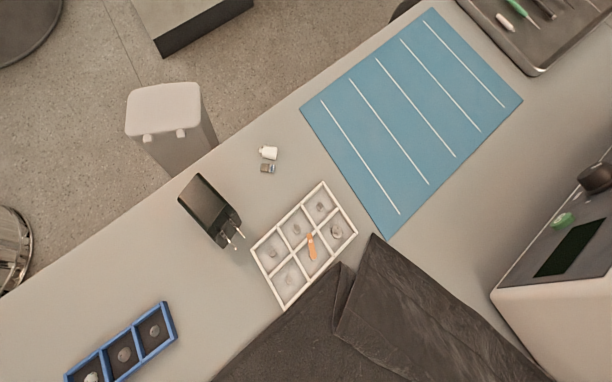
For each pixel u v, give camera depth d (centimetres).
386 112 32.2
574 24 37.3
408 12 37.8
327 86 33.1
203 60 130.5
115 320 24.6
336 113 31.9
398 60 34.8
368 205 28.5
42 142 114.4
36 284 25.4
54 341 24.0
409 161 30.2
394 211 28.3
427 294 25.5
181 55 131.1
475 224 28.3
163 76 126.9
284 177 29.4
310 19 140.9
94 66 127.4
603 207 22.0
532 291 20.8
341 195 28.9
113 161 112.6
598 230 20.2
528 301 21.3
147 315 23.9
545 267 21.4
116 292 25.3
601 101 33.7
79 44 131.1
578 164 30.9
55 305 24.8
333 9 143.7
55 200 106.7
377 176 29.5
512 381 23.5
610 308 16.2
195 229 27.4
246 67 129.9
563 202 29.4
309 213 27.9
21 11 120.4
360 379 23.2
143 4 109.4
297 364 23.5
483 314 25.6
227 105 122.8
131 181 110.1
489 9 37.9
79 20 135.7
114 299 25.1
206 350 24.0
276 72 129.4
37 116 118.1
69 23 134.9
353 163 29.9
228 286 25.7
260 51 133.2
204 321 24.7
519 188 29.8
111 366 23.2
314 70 130.4
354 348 24.0
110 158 113.0
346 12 143.3
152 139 83.1
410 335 22.9
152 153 92.4
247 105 123.1
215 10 130.3
